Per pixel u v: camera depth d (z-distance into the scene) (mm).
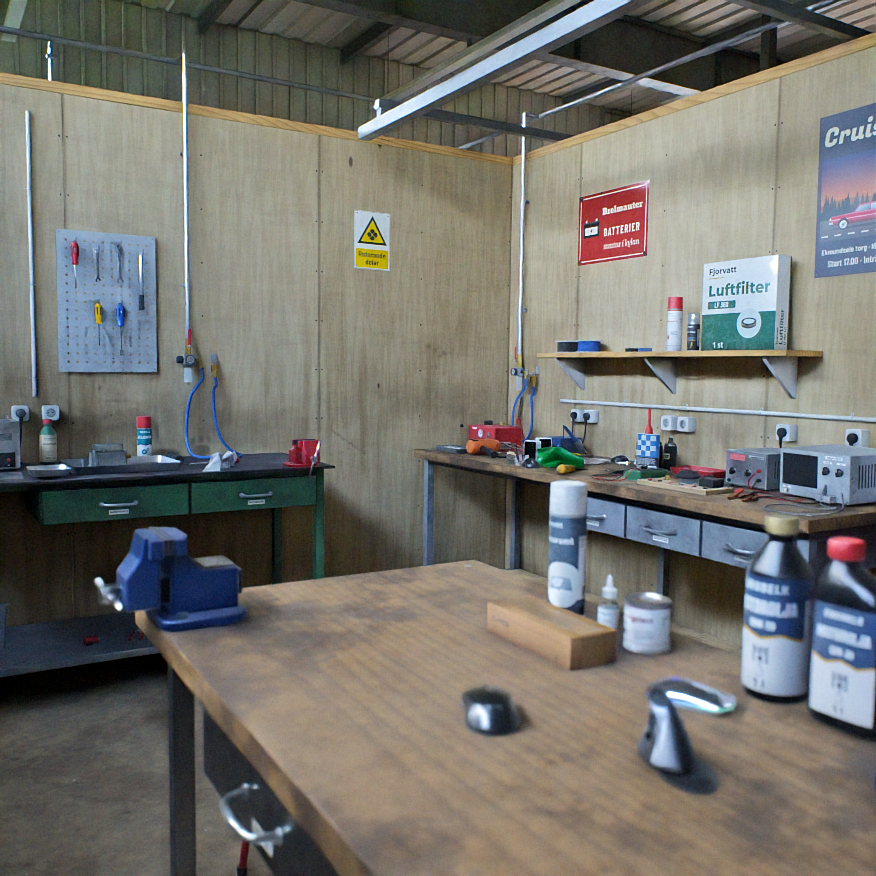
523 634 1342
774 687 1128
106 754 2946
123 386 3937
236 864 2306
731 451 3268
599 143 4307
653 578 4079
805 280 3329
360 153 4448
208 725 1317
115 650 3445
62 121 3725
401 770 933
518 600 1436
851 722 1029
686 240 3839
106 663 3840
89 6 8577
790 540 1137
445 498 4877
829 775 934
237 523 4264
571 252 4518
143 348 3953
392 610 1547
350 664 1263
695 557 3851
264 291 4243
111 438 3928
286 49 9637
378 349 4588
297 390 4371
